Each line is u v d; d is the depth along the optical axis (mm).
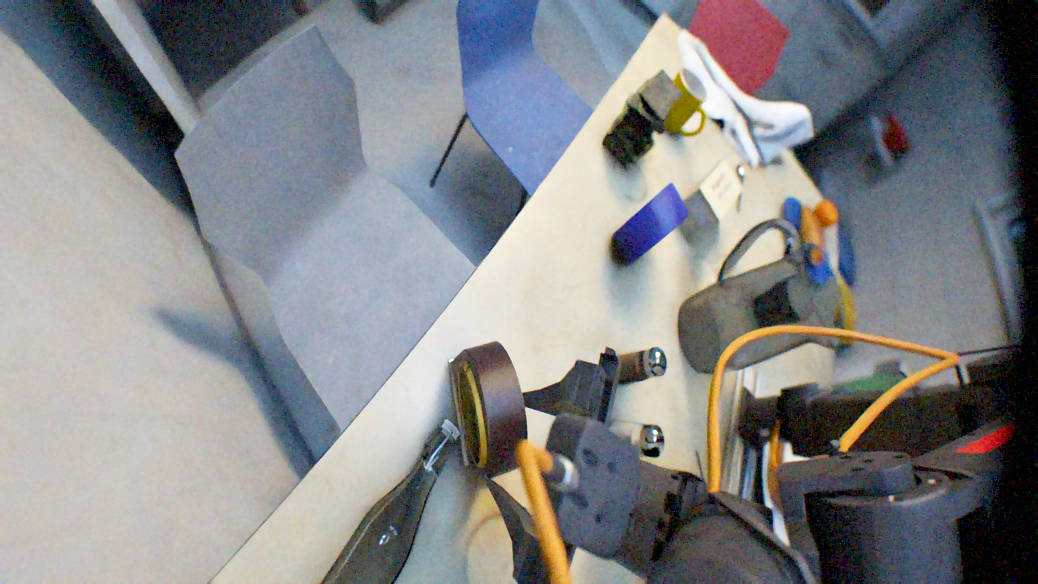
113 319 429
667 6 1686
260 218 606
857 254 821
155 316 570
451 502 336
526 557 166
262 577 299
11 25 391
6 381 195
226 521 433
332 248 755
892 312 568
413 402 374
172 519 332
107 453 289
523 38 941
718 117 550
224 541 399
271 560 307
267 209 613
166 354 541
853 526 51
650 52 630
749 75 851
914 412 94
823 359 378
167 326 599
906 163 645
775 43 725
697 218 424
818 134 1389
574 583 300
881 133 759
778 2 1088
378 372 656
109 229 538
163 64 829
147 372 454
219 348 806
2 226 257
